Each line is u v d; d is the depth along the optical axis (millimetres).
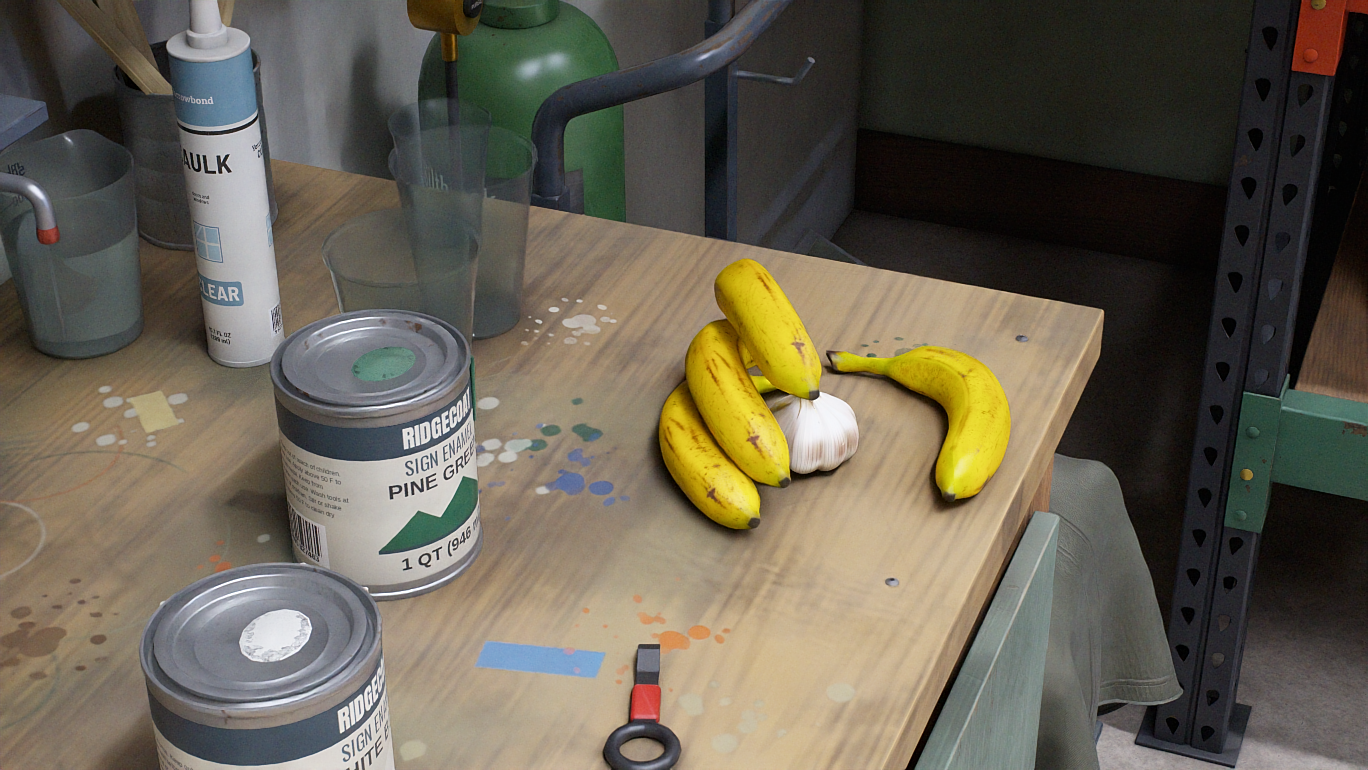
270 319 1429
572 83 1685
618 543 1269
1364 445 2197
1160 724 2461
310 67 1880
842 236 3500
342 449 1173
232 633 1008
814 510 1295
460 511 1225
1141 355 3185
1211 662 2394
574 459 1341
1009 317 1483
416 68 2061
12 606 1223
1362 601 2692
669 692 1156
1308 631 2643
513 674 1170
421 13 1748
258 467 1338
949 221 3522
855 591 1228
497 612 1215
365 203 1633
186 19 1692
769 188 3138
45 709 1148
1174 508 2861
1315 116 2048
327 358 1213
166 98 1510
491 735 1128
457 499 1219
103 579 1243
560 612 1214
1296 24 2015
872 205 3560
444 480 1204
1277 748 2466
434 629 1203
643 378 1421
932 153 3473
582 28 1882
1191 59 3250
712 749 1118
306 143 1898
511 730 1132
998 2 3320
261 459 1345
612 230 1593
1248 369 2203
